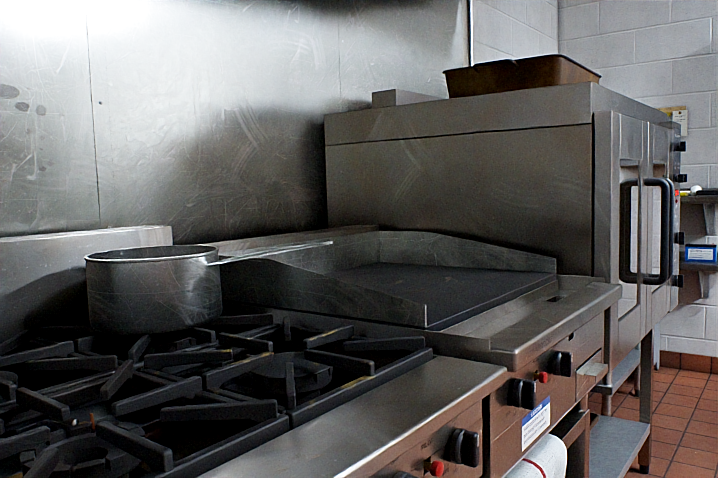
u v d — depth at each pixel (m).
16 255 0.984
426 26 2.409
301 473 0.518
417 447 0.694
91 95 1.291
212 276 0.987
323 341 0.887
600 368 1.246
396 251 1.654
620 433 2.128
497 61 1.544
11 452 0.536
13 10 1.155
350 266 1.582
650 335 2.169
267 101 1.716
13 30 1.157
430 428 0.636
